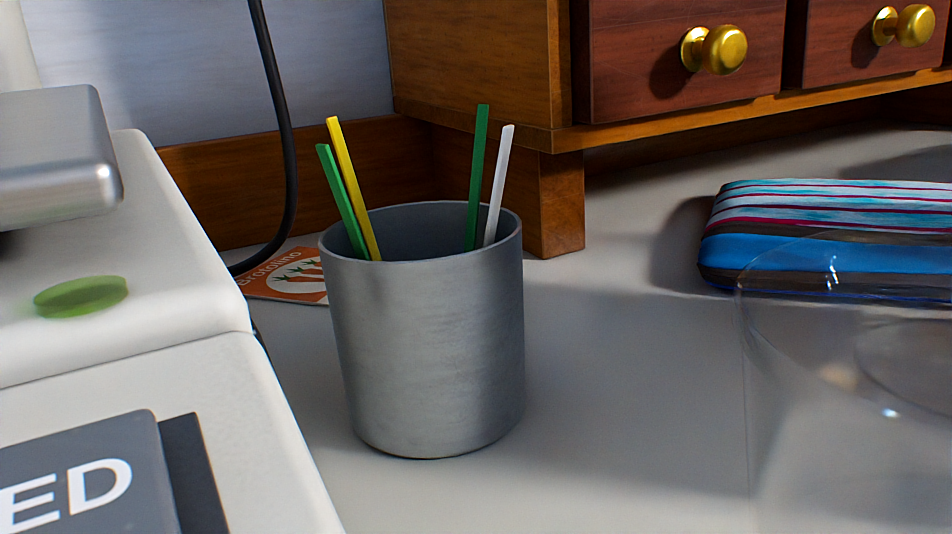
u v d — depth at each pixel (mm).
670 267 384
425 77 445
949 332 294
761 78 368
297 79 485
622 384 274
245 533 86
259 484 92
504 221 257
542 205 395
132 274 131
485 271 219
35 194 124
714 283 345
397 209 270
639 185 548
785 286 331
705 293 348
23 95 266
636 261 396
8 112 211
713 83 354
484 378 231
